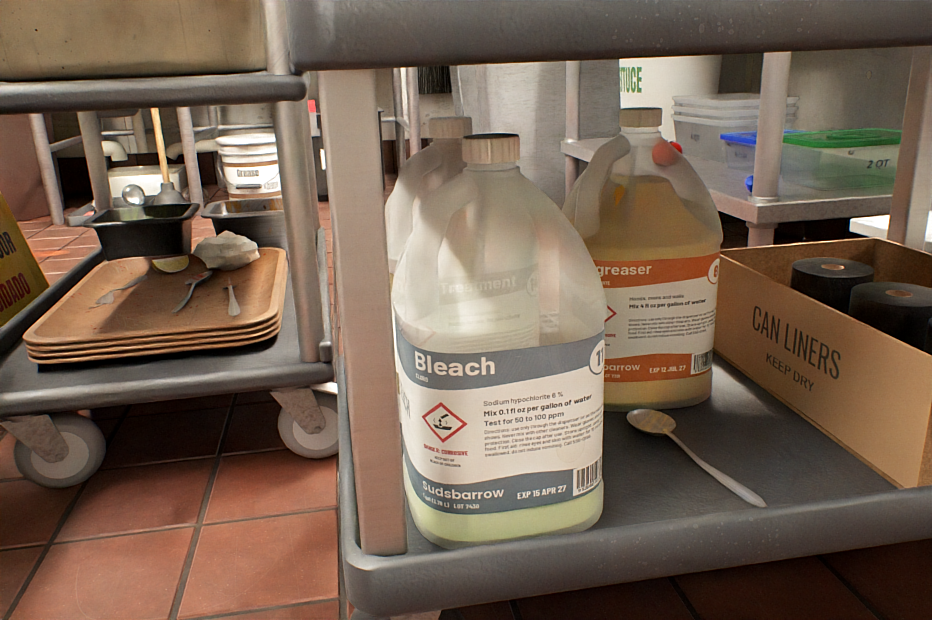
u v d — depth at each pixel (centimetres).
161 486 93.7
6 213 124.2
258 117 332.0
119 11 84.9
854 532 56.3
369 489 49.9
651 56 43.3
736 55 225.9
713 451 68.8
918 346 72.6
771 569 74.6
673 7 42.2
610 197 74.8
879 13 44.4
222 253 119.3
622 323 73.3
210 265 119.8
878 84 168.6
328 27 39.7
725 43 43.4
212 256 119.2
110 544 82.6
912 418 59.6
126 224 126.3
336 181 43.4
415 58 40.8
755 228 129.0
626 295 72.4
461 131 70.2
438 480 54.2
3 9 82.9
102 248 129.6
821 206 128.1
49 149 252.4
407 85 264.4
